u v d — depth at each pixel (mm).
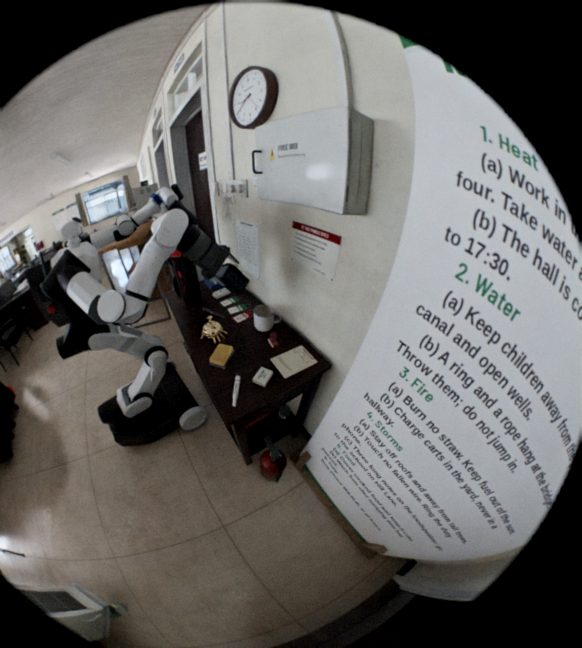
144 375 1108
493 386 164
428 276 236
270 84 282
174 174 1527
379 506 501
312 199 394
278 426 1121
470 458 202
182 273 869
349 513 721
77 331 692
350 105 211
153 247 427
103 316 407
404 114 145
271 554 711
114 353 1871
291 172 398
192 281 911
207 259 559
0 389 1037
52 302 537
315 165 331
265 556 704
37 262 463
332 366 743
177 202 443
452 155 100
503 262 112
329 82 193
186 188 1676
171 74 592
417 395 316
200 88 541
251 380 685
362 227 408
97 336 756
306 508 901
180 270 860
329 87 206
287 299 844
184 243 485
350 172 287
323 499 903
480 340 180
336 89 200
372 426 462
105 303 406
